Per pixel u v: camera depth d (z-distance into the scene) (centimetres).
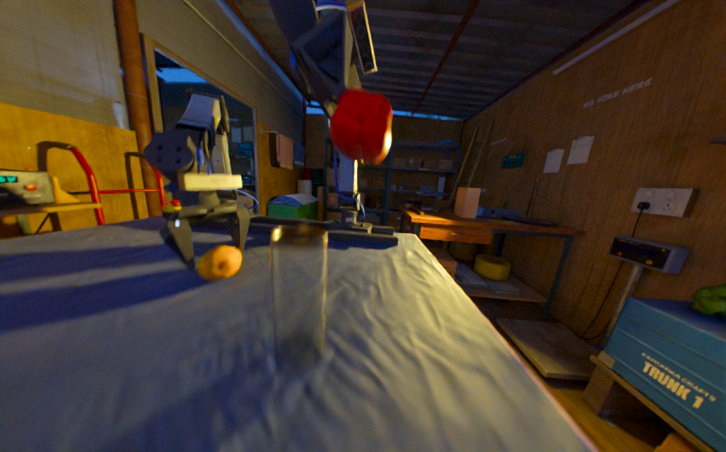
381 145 18.5
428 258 52.6
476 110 286.6
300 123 339.0
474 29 146.9
